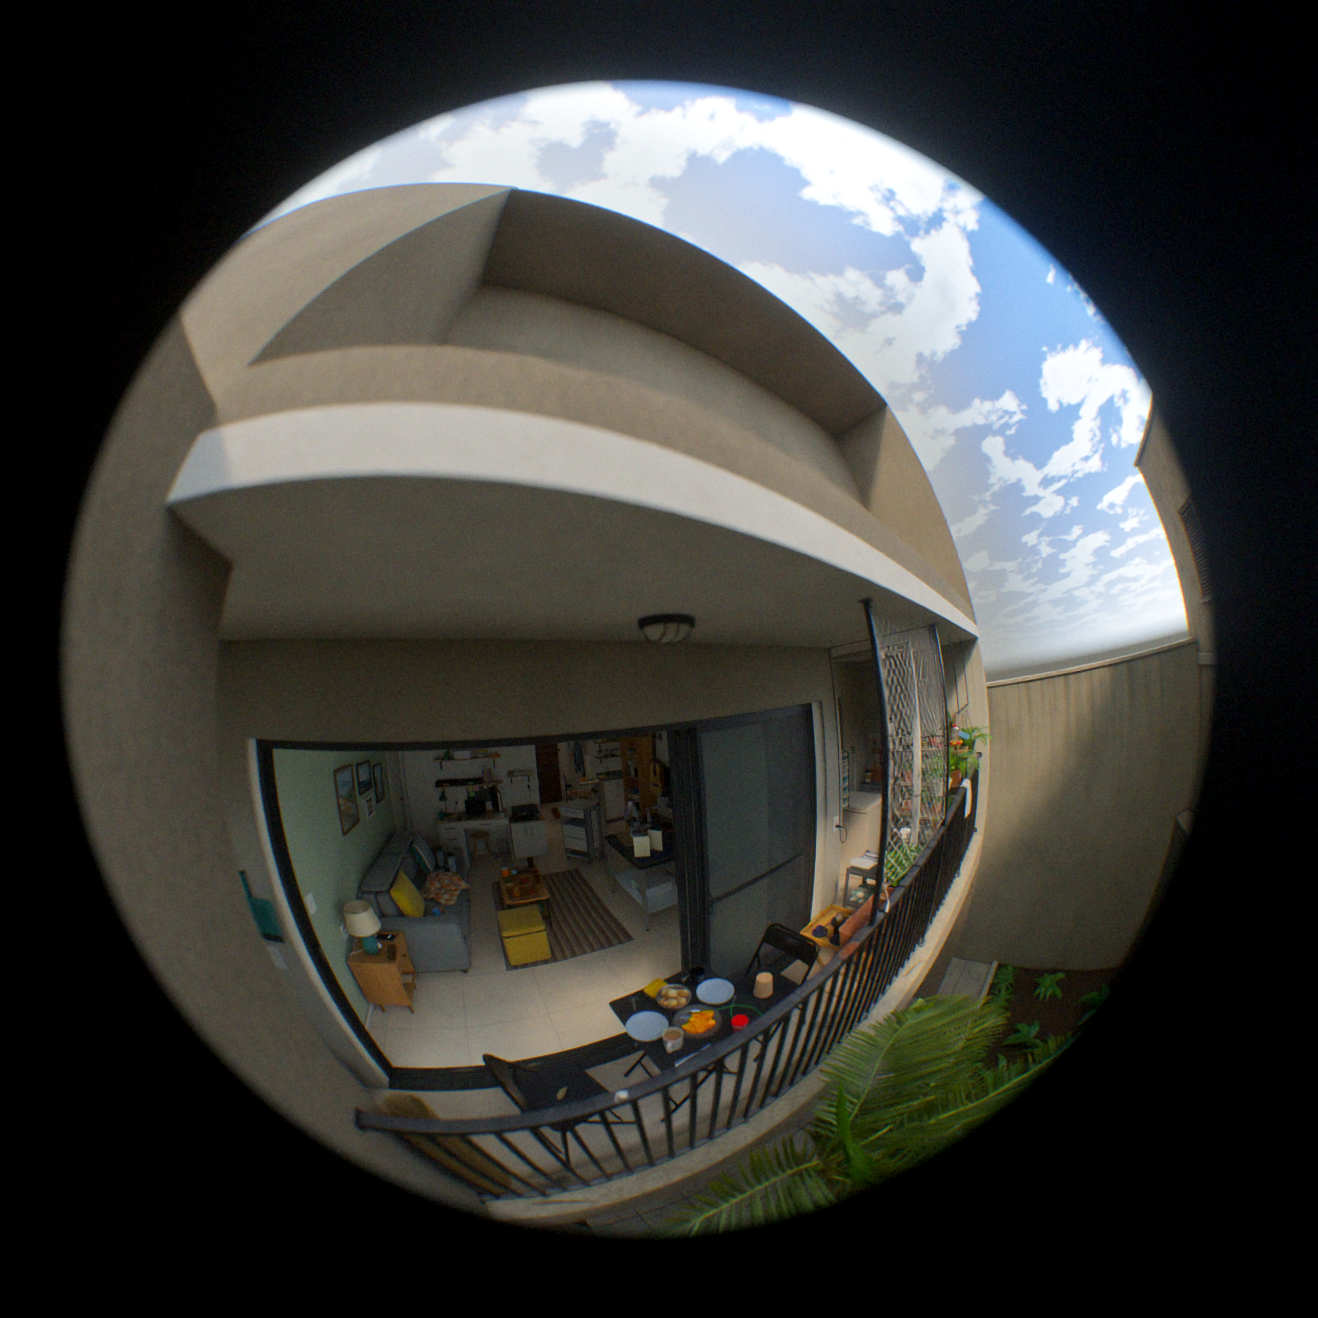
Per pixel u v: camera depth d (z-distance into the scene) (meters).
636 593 0.892
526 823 4.333
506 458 0.382
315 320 0.248
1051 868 1.466
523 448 0.396
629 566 0.711
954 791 2.624
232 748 0.627
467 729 1.148
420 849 2.711
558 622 1.114
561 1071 0.717
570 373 0.458
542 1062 0.947
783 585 0.886
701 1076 0.843
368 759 2.568
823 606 1.128
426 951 1.590
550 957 2.054
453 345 1.394
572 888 3.388
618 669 1.483
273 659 0.791
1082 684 1.601
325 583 0.534
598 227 1.171
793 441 3.057
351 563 0.490
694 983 1.154
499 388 0.390
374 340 0.579
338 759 1.886
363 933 1.150
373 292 0.388
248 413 0.174
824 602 1.074
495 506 0.435
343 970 0.932
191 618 0.213
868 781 3.514
